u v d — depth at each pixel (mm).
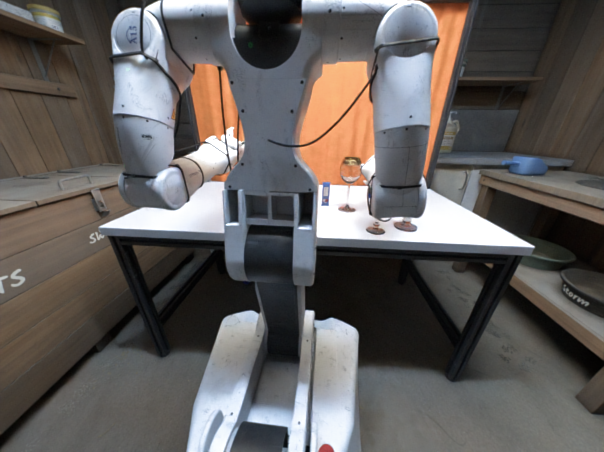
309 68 368
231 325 824
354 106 1214
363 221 850
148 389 954
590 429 845
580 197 927
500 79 1596
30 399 815
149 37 365
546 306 1055
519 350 1148
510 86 1801
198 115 1306
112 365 1048
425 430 836
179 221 827
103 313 1086
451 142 1802
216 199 1089
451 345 1170
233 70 376
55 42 1273
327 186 968
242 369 610
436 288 1593
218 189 1269
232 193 474
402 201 394
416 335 1224
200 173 531
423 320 1322
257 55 373
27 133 1233
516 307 1430
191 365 1053
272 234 468
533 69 1745
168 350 1102
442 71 1129
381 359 1093
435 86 1152
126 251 833
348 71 1161
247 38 367
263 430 481
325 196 988
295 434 476
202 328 1249
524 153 1805
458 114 1908
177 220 836
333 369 678
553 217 1532
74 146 1472
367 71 424
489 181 1440
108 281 1106
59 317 898
